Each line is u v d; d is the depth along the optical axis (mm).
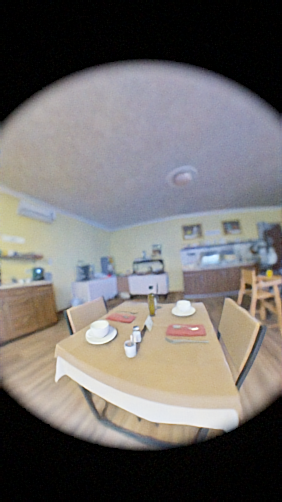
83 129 772
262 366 498
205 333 413
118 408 426
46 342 1061
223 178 1698
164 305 859
